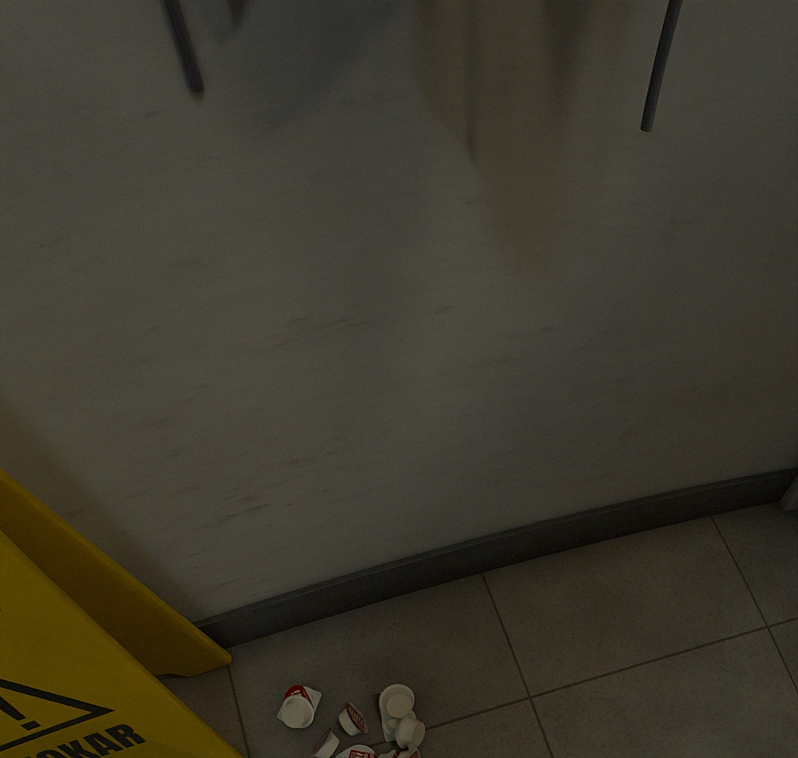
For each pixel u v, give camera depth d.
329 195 0.301
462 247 0.362
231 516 0.562
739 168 0.310
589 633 0.769
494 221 0.345
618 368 0.513
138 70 0.196
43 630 0.399
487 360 0.471
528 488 0.660
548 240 0.368
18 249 0.258
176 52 0.194
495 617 0.777
